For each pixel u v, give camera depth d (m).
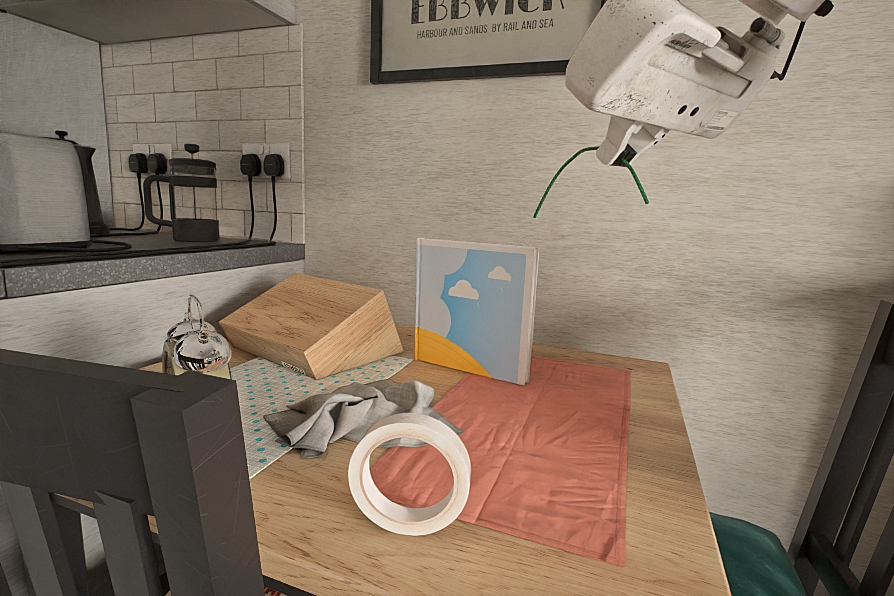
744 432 0.898
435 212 1.052
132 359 0.794
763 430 0.886
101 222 1.169
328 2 1.064
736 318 0.873
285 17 1.067
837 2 0.752
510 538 0.396
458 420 0.609
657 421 0.636
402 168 1.063
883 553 0.552
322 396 0.573
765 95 0.804
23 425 0.271
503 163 0.981
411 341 0.958
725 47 0.337
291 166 1.156
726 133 0.833
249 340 0.796
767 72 0.384
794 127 0.797
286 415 0.595
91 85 1.349
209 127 1.227
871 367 0.631
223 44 1.171
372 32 1.018
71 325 0.700
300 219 1.171
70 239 0.824
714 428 0.916
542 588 0.345
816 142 0.790
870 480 0.612
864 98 0.759
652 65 0.318
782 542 0.905
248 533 0.274
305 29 1.095
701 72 0.349
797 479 0.879
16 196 0.748
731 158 0.836
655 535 0.408
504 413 0.635
